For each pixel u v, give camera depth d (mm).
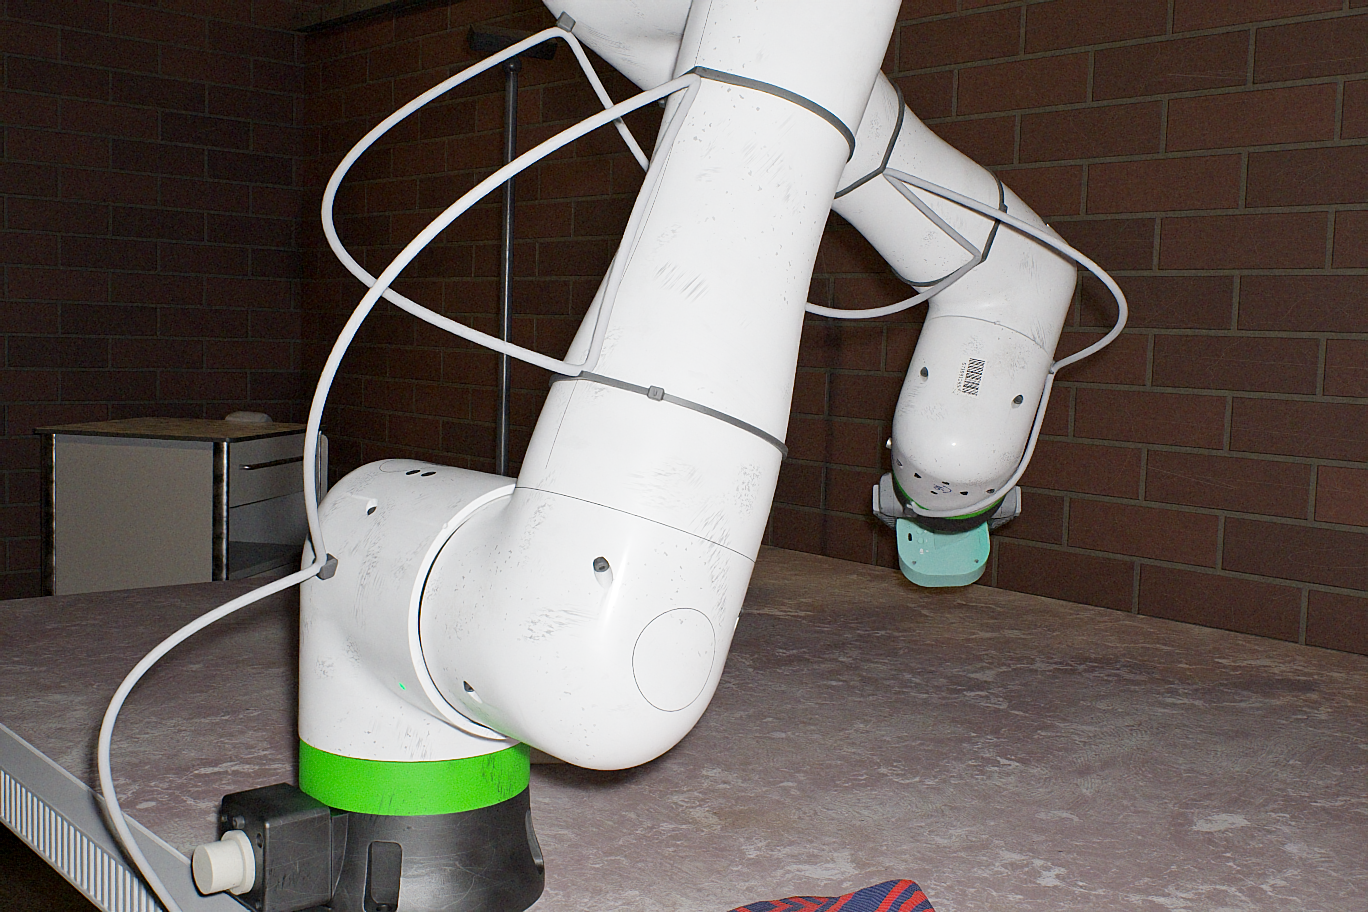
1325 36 1711
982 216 1066
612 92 2695
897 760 1162
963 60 2101
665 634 660
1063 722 1296
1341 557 1716
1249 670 1532
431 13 3143
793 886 889
